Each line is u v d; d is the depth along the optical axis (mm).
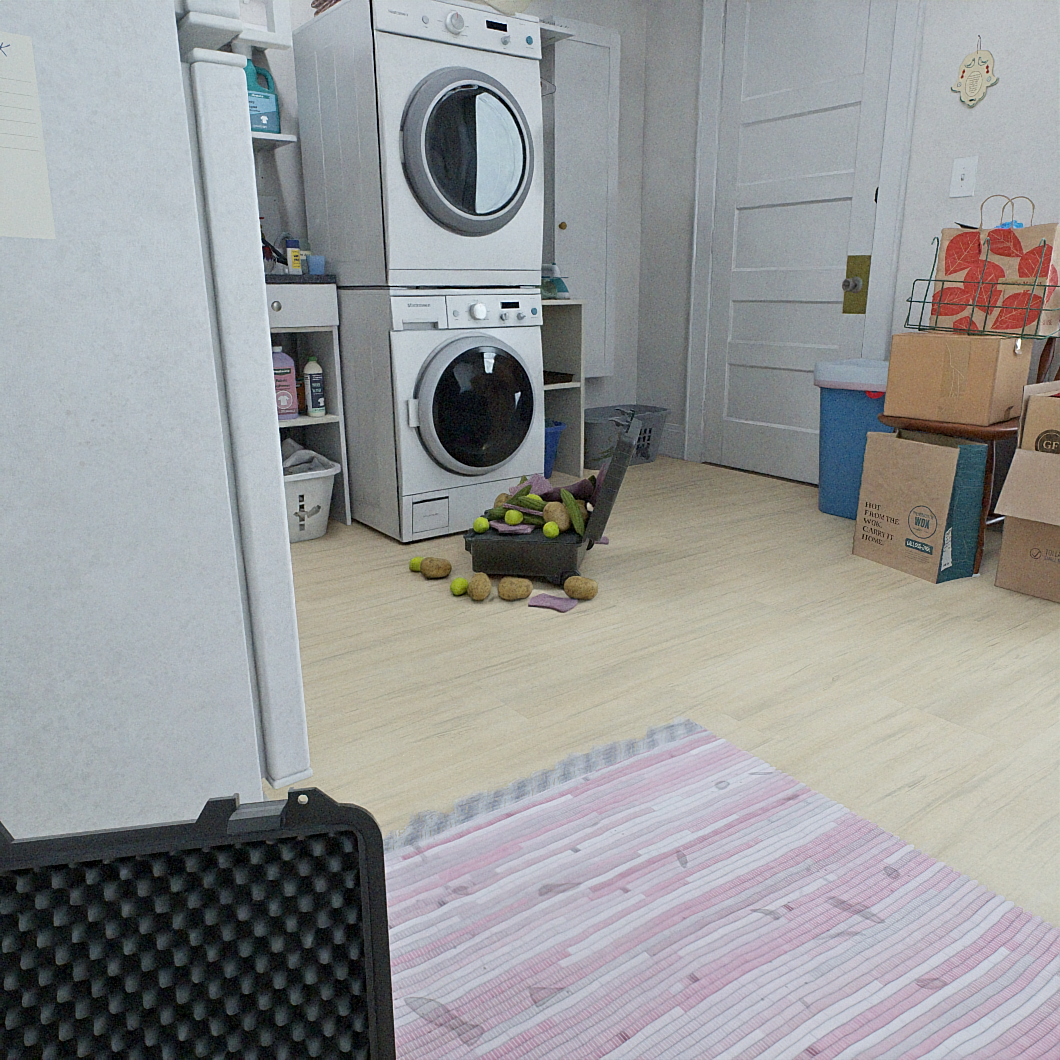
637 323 4437
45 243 974
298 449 3043
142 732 1168
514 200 2764
